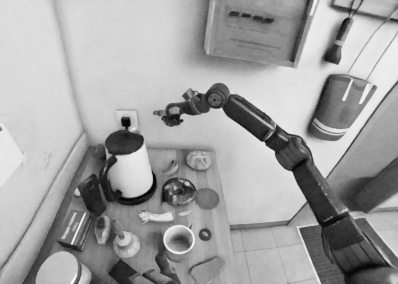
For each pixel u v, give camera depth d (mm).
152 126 781
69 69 593
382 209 1616
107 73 621
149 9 497
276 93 705
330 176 1080
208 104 539
